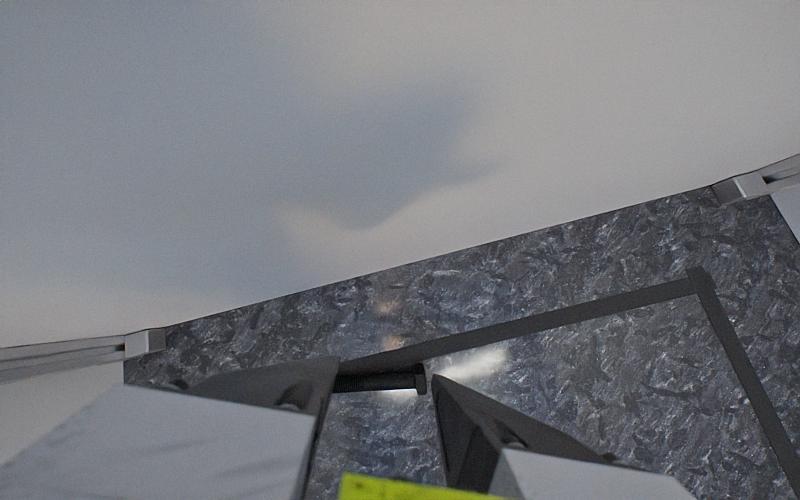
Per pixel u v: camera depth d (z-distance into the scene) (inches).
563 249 13.78
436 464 12.22
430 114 3.15
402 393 12.94
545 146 4.73
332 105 2.65
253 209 4.31
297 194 4.19
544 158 5.23
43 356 10.66
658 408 12.03
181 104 2.24
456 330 13.35
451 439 3.61
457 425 3.51
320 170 3.71
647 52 3.04
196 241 4.94
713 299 12.76
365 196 4.88
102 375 13.20
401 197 5.34
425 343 13.32
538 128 4.07
